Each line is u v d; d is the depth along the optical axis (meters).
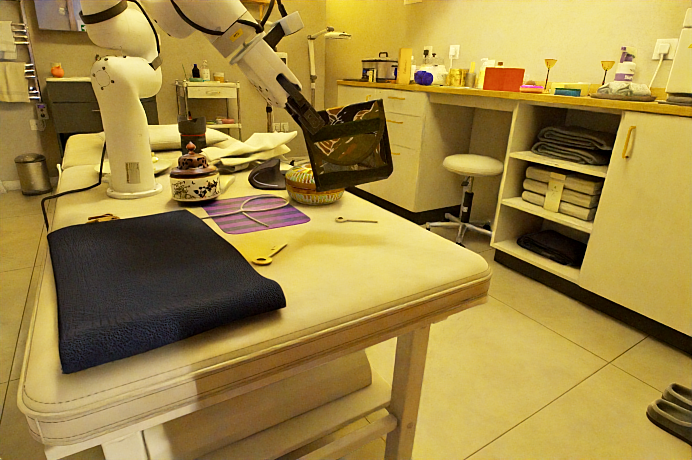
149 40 0.932
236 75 3.679
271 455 0.783
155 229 0.711
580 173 1.841
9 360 1.290
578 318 1.674
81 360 0.389
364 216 0.882
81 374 0.404
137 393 0.412
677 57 1.378
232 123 3.448
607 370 1.368
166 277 0.549
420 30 2.897
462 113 2.536
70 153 1.434
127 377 0.414
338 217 0.852
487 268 0.704
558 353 1.450
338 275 0.621
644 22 1.730
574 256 1.875
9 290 1.695
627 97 1.485
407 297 0.604
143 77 0.901
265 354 0.489
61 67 2.973
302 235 0.761
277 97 0.630
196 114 3.606
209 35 0.593
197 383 0.451
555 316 1.683
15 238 2.209
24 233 2.280
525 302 1.784
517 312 1.704
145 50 0.938
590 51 1.946
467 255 0.720
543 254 1.975
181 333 0.440
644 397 1.249
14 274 1.827
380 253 0.700
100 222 0.724
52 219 0.865
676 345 1.493
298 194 0.921
